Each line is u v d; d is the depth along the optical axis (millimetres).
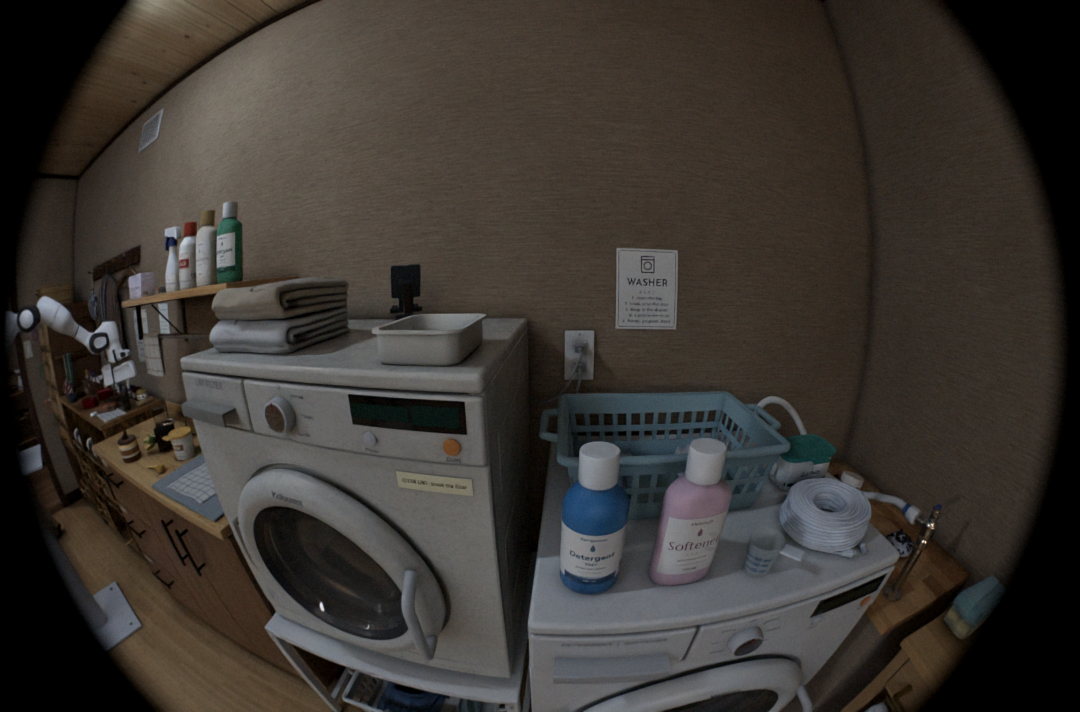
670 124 789
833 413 887
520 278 893
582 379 919
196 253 680
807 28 653
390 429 441
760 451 493
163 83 772
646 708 343
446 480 453
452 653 543
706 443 394
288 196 895
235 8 603
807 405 890
